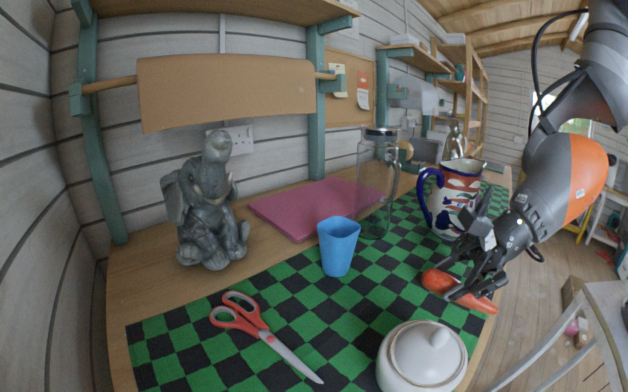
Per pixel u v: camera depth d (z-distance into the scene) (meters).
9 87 0.104
